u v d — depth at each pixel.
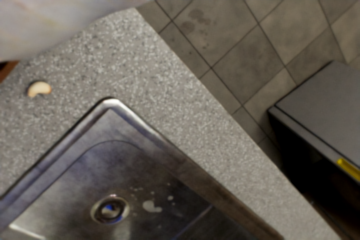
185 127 0.429
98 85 0.359
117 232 0.722
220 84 1.467
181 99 0.405
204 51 1.356
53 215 0.638
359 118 1.282
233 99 1.535
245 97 1.553
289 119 1.492
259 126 1.684
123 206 0.688
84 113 0.370
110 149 0.605
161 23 1.235
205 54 1.365
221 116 0.440
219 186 0.504
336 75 1.518
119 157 0.621
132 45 0.349
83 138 0.383
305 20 1.447
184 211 0.761
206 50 1.357
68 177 0.605
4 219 0.403
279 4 1.363
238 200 0.538
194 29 1.292
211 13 1.282
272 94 1.601
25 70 0.325
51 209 0.629
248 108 1.594
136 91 0.378
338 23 1.517
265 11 1.357
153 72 0.373
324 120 1.373
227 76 1.458
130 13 0.332
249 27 1.370
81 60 0.339
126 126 0.395
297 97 1.563
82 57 0.338
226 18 1.314
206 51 1.359
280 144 1.805
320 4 1.433
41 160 0.378
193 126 0.432
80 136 0.380
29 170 0.381
